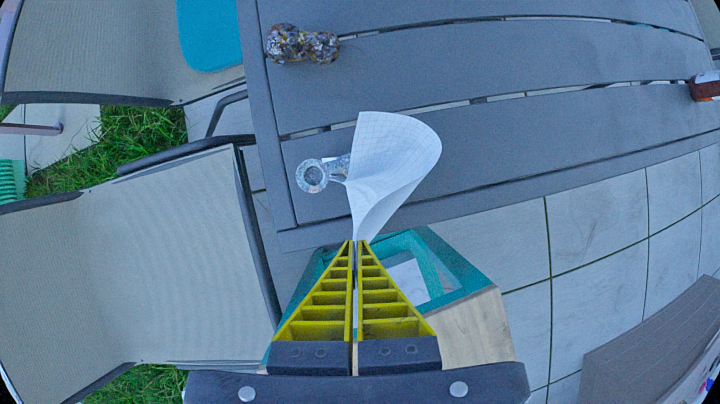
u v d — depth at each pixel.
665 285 1.166
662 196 1.132
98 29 0.473
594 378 1.069
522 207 1.126
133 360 0.640
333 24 0.381
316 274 0.847
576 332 1.169
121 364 0.610
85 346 0.529
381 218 0.236
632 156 0.394
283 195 0.394
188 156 0.609
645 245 1.147
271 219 1.121
